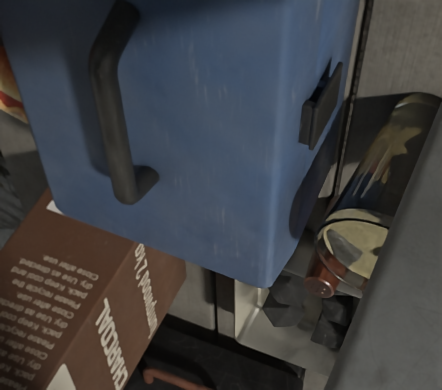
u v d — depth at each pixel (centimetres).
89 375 77.9
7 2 46.6
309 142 51.9
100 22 45.4
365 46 60.0
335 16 49.3
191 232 60.6
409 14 56.3
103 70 42.9
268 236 57.6
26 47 49.3
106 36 42.6
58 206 64.1
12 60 50.8
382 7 56.6
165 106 49.5
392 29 57.8
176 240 62.3
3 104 73.4
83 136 55.0
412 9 55.9
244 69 44.6
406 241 13.4
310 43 45.6
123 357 86.0
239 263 61.9
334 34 51.0
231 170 52.6
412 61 59.6
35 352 69.8
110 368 83.2
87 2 44.4
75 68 49.4
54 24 46.8
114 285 75.6
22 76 51.8
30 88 52.6
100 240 76.7
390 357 12.2
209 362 103.1
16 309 71.7
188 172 54.4
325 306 87.2
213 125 49.4
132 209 60.7
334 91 52.2
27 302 72.2
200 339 112.5
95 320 74.1
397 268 13.1
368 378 12.0
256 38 42.4
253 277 63.0
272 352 95.0
